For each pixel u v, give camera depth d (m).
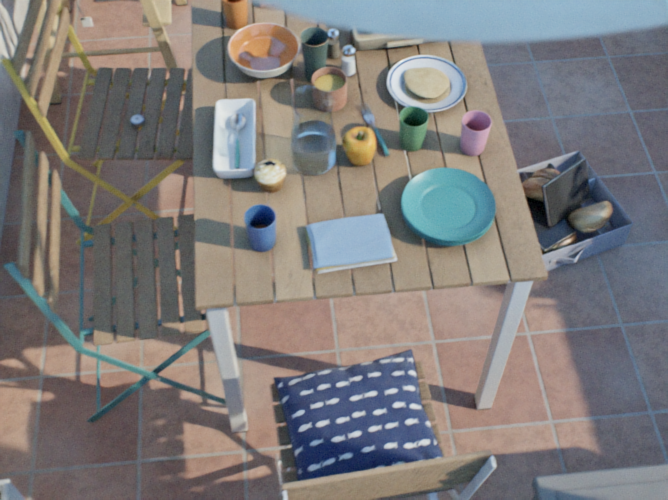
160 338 2.765
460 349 2.745
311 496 1.711
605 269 2.920
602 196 2.998
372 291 1.988
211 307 1.973
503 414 2.620
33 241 2.979
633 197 3.097
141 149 2.606
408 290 2.000
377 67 2.403
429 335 2.774
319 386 2.067
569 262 2.860
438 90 2.316
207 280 2.002
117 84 2.762
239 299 1.973
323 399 2.044
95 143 2.619
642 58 3.504
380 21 0.379
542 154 3.211
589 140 3.251
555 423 2.603
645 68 3.471
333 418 2.014
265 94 2.342
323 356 2.730
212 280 2.002
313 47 2.250
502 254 2.046
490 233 2.080
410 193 2.104
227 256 2.040
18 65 2.295
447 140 2.250
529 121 3.305
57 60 2.539
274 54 2.422
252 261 2.032
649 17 0.390
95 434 2.579
